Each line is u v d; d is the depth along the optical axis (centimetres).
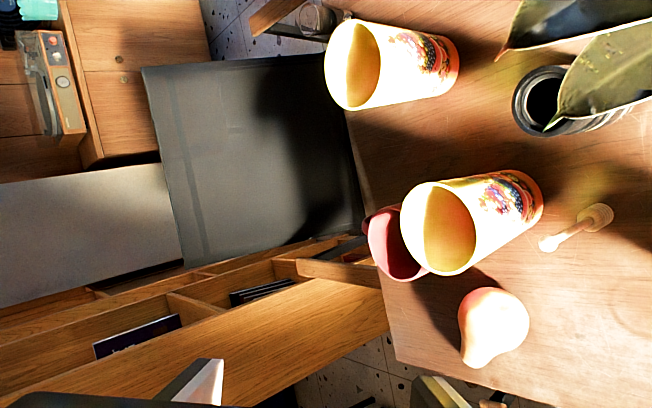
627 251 35.9
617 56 11.7
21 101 202.4
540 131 28.5
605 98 11.5
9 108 199.3
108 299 147.5
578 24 8.1
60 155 210.8
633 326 36.7
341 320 117.9
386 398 187.2
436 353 55.7
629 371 37.8
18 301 149.5
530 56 38.7
